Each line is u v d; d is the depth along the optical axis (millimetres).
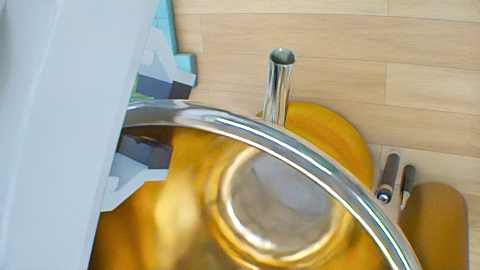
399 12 334
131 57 127
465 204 367
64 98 109
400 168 395
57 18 99
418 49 340
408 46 343
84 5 105
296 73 401
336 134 383
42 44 100
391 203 415
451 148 363
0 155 99
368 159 389
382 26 346
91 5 107
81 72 112
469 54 322
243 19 400
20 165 103
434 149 371
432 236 309
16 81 97
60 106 109
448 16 317
